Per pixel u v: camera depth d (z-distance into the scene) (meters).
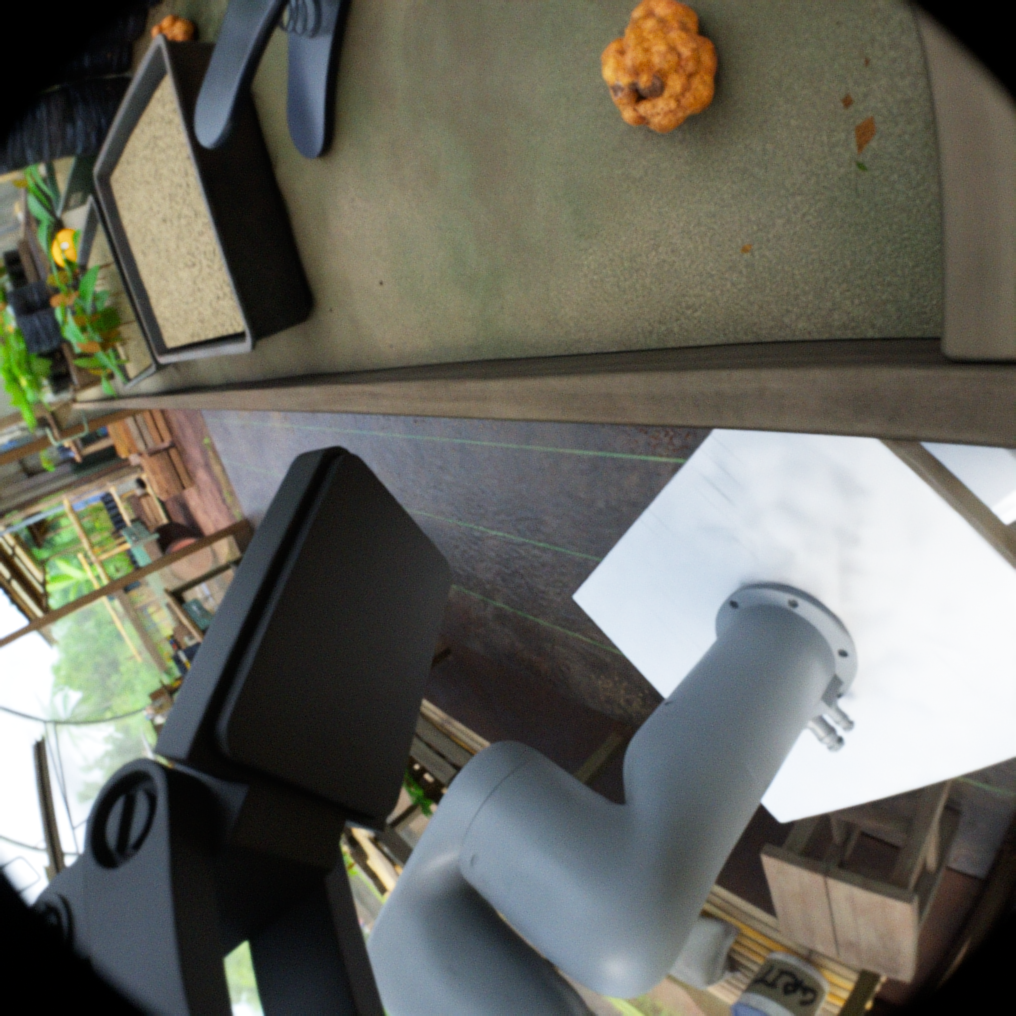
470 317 0.331
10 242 7.245
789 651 0.411
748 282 0.208
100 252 0.764
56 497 7.397
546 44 0.217
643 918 0.266
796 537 0.424
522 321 0.300
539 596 1.857
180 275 0.527
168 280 0.563
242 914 0.053
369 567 0.069
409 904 0.329
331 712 0.059
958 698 0.378
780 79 0.166
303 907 0.057
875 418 0.163
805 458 0.393
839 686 0.430
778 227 0.191
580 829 0.307
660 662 0.602
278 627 0.054
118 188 0.572
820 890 0.898
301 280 0.460
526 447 1.571
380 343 0.408
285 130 0.379
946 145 0.120
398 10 0.262
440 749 2.139
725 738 0.351
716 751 0.344
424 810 2.035
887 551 0.377
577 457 1.445
